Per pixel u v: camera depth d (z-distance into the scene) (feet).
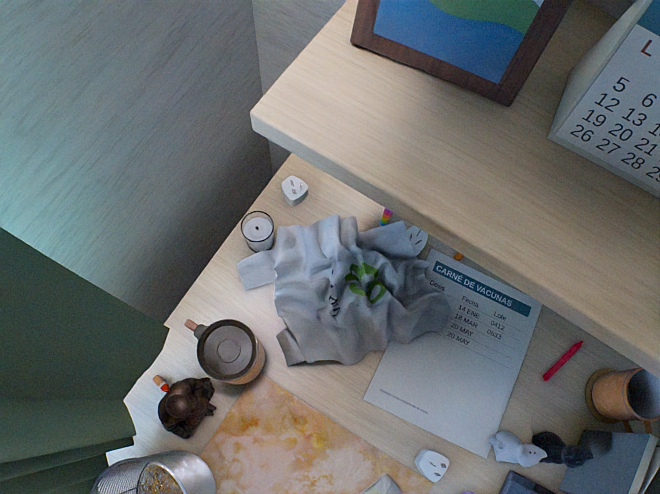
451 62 0.964
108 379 1.724
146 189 2.077
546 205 0.938
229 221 3.296
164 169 2.122
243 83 2.334
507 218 0.924
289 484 2.189
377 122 0.977
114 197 1.882
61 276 1.125
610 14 1.146
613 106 0.861
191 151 2.256
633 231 0.932
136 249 2.297
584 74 0.905
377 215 2.654
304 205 2.651
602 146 0.936
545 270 0.894
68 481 1.556
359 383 2.364
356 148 0.955
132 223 2.127
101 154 1.655
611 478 1.901
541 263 0.898
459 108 1.000
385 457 2.250
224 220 3.196
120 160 1.781
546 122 1.003
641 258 0.913
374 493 2.168
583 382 2.416
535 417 2.349
